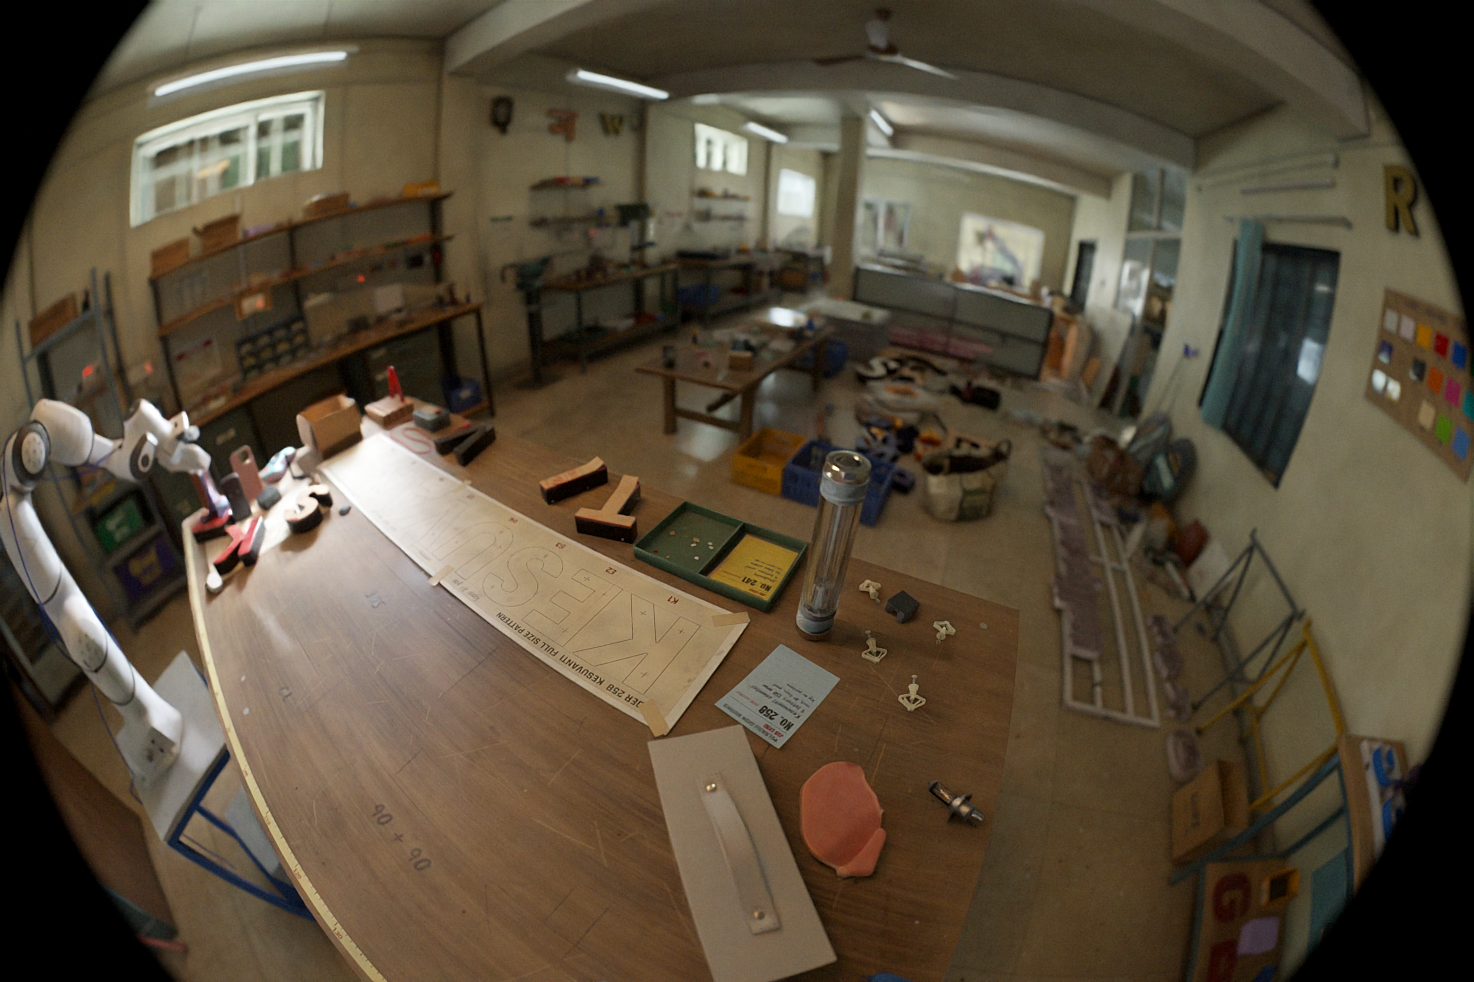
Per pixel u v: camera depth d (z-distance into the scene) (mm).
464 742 487
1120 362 4085
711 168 5512
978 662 640
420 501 925
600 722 548
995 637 682
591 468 1011
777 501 2446
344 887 257
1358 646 418
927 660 651
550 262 3436
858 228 5091
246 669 460
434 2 1358
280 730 401
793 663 651
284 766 358
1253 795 674
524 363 4037
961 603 754
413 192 2251
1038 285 6773
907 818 436
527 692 573
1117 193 4059
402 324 2318
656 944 305
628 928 319
